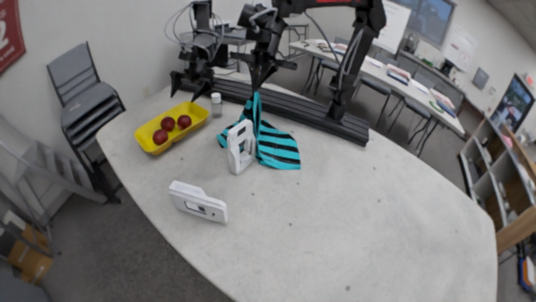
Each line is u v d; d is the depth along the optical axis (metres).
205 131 0.579
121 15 0.771
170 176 0.455
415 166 0.582
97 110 0.738
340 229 0.407
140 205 0.389
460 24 1.359
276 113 0.659
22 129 0.426
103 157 1.285
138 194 0.407
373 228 0.412
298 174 0.502
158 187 0.429
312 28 3.354
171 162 0.485
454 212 0.453
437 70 2.141
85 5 0.458
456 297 0.255
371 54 3.027
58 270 0.598
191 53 0.440
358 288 0.316
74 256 0.732
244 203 0.431
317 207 0.442
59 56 0.514
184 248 0.344
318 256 0.363
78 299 0.550
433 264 0.338
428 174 0.564
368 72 1.248
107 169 1.267
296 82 2.548
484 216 0.441
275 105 0.639
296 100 0.678
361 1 0.299
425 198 0.486
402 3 1.888
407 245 0.380
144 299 0.735
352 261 0.357
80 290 0.600
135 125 0.577
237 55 0.401
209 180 0.462
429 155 1.863
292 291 0.312
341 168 0.532
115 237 0.931
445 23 1.572
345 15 2.759
